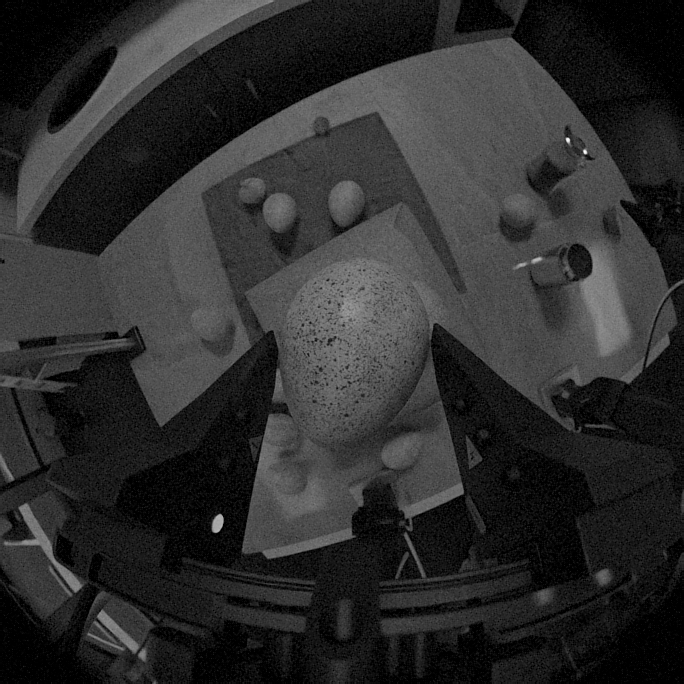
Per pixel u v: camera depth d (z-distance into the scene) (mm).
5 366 241
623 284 405
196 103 424
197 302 519
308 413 92
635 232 387
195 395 536
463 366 78
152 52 281
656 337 397
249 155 483
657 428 193
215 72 372
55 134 323
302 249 485
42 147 331
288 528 537
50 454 1465
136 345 535
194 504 57
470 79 410
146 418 1431
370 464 501
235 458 72
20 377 1062
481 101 413
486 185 433
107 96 299
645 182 929
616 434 1092
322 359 88
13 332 666
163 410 551
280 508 534
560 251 337
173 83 346
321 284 97
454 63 409
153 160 504
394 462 437
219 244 503
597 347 426
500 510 58
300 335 94
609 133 938
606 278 411
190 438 62
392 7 335
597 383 322
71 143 315
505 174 425
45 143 329
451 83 417
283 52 393
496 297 449
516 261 439
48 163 328
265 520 542
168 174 578
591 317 424
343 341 87
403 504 482
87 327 1074
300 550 542
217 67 363
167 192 512
